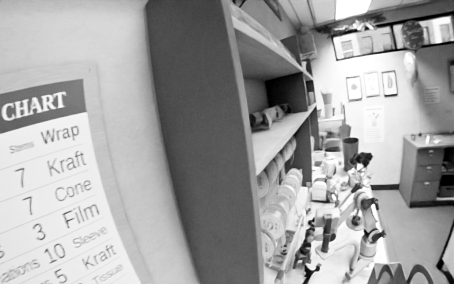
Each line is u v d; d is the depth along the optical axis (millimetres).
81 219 216
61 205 192
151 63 343
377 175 1909
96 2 245
